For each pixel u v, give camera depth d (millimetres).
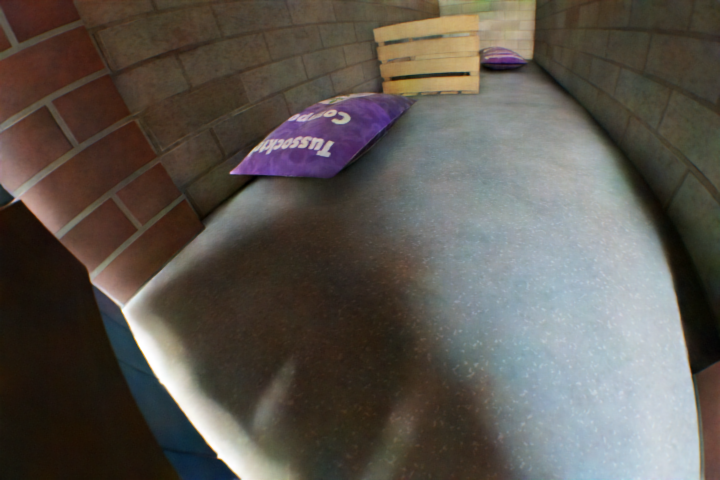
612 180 262
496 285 205
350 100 413
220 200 473
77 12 150
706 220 121
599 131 376
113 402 72
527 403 131
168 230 354
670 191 181
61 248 169
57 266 130
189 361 219
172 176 375
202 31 329
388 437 142
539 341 158
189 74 342
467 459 119
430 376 166
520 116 492
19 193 164
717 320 93
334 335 211
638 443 82
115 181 267
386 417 152
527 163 337
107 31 210
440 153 415
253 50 430
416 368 173
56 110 177
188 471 95
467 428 133
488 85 781
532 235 234
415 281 232
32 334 56
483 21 1355
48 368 52
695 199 138
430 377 166
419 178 367
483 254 235
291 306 245
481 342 173
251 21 399
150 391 151
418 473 121
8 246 76
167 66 306
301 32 517
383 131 423
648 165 229
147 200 314
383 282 241
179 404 185
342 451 141
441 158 401
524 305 184
